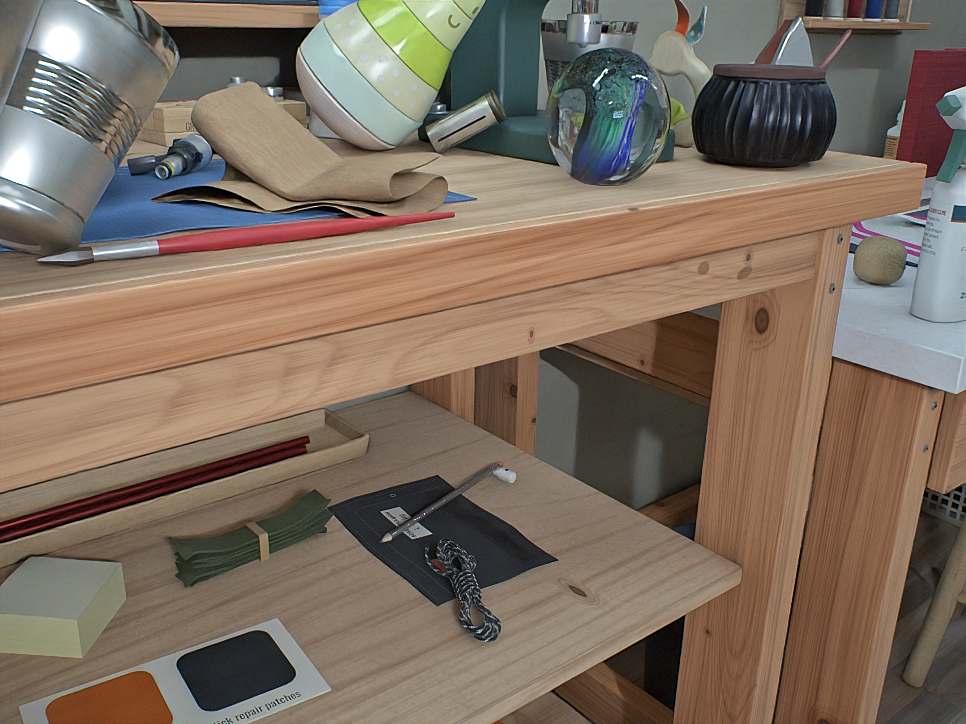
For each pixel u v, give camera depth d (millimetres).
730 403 814
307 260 384
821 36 1593
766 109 621
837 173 641
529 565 826
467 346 516
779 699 981
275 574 810
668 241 526
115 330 341
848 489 865
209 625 741
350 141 668
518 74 719
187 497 899
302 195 478
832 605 905
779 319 758
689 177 608
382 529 879
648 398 1577
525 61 720
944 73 1539
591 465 1531
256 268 371
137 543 851
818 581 912
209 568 799
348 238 422
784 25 909
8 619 693
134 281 348
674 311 626
